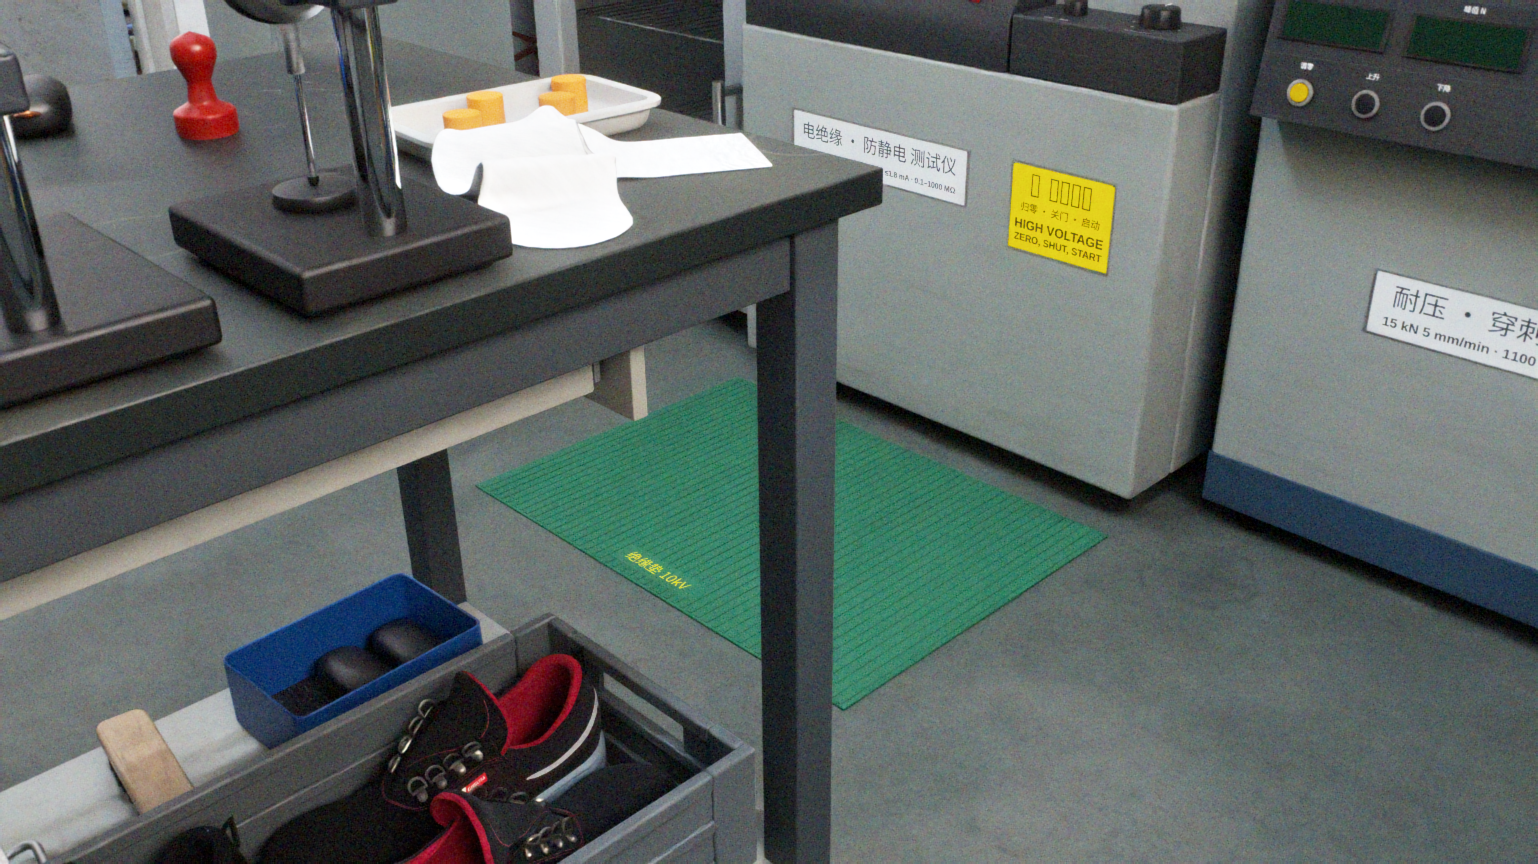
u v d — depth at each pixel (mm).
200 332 626
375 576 1939
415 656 1347
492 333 716
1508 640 1780
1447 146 1550
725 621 1826
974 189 2018
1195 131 1791
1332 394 1829
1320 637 1790
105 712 1678
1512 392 1661
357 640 1405
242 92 1090
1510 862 1437
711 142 940
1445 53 1534
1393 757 1583
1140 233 1841
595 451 2254
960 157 2015
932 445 2272
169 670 1751
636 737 1204
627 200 835
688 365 2563
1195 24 1798
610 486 2152
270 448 675
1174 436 2044
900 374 2252
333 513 2095
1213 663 1743
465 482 2176
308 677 1371
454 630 1382
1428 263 1682
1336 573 1923
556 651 1250
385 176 682
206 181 878
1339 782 1547
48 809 1221
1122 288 1890
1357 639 1785
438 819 1029
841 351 2335
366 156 675
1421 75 1558
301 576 1941
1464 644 1774
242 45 2571
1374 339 1763
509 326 722
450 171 855
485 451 2268
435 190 763
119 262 665
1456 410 1717
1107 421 1983
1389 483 1812
